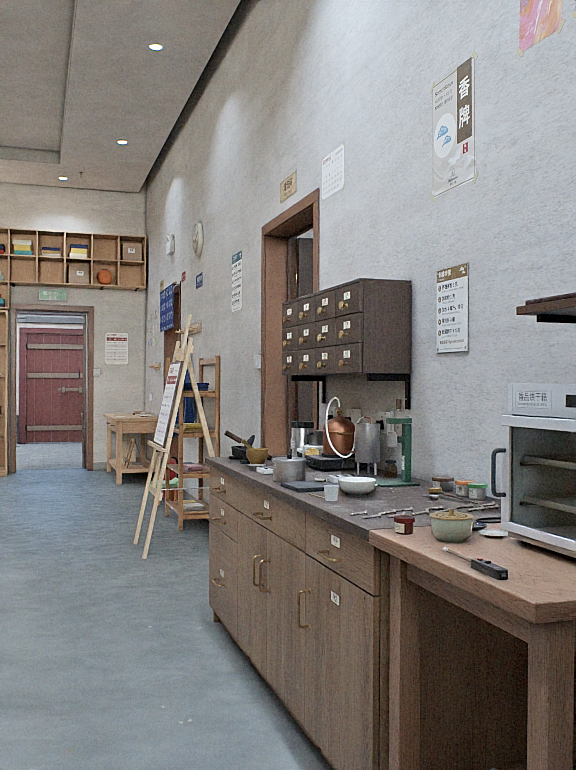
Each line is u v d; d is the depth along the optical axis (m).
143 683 2.923
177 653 3.253
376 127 3.269
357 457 3.002
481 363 2.487
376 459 2.990
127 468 8.813
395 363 2.924
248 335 5.242
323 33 3.885
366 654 1.925
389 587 1.902
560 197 2.111
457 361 2.630
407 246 2.990
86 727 2.542
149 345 9.887
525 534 1.637
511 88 2.332
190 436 5.983
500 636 2.003
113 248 10.121
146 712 2.663
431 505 2.246
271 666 2.704
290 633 2.503
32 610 3.854
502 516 1.719
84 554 5.128
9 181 9.576
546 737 1.280
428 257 2.829
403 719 1.808
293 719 2.614
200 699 2.778
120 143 8.042
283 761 2.320
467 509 2.175
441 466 2.731
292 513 2.489
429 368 2.818
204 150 6.671
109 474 9.641
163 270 8.818
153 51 5.806
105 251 10.089
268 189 4.804
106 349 10.098
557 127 2.123
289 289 4.882
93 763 2.299
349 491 2.406
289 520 2.518
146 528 6.064
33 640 3.403
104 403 10.090
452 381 2.661
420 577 1.744
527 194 2.255
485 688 1.989
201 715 2.642
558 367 2.118
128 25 5.379
